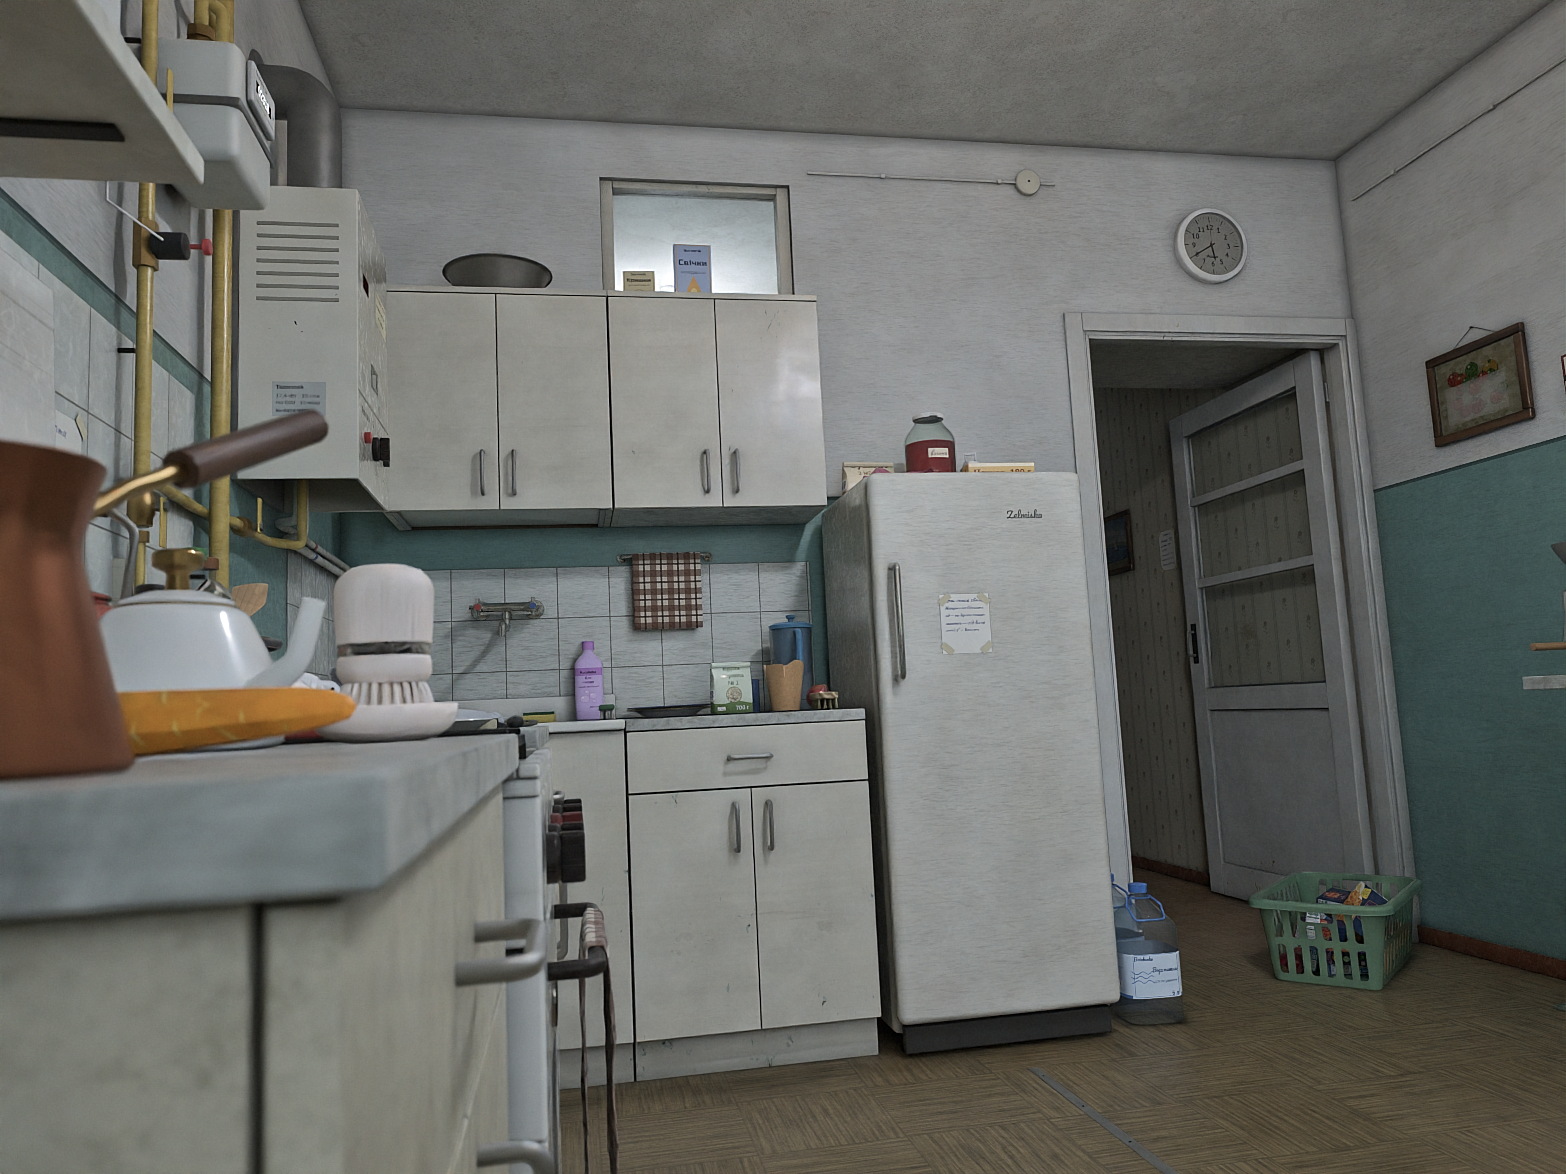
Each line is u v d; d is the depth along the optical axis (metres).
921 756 2.728
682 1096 2.488
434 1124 0.414
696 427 3.060
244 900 0.246
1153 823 5.271
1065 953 2.736
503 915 0.823
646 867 2.621
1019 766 2.772
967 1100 2.378
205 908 0.254
